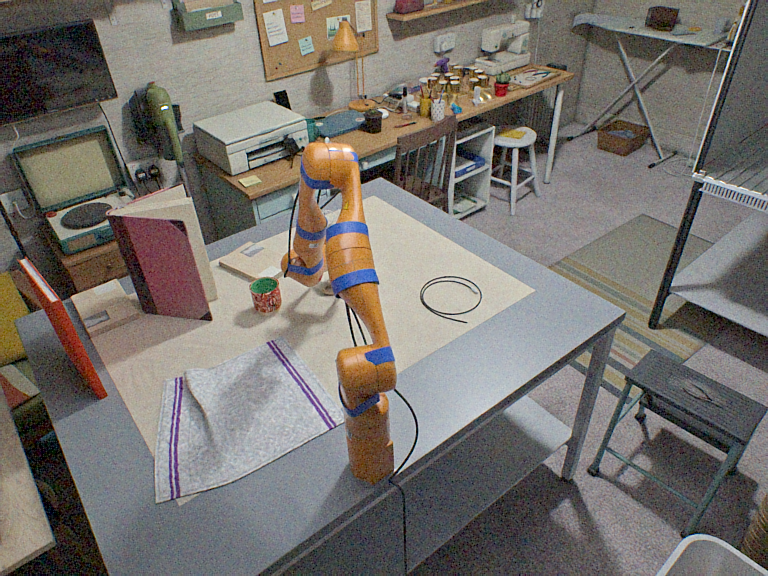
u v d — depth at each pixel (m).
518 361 1.436
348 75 3.122
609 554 1.833
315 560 1.630
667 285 2.499
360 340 1.525
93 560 1.693
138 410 1.364
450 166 2.788
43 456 2.247
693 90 3.907
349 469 1.205
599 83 4.430
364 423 1.062
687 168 3.957
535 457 1.871
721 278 2.587
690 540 1.608
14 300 2.134
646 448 2.146
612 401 2.334
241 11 2.514
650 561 1.809
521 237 3.353
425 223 1.996
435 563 1.835
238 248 1.883
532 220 3.501
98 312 1.644
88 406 1.383
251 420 1.318
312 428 1.291
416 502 1.760
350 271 1.046
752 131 2.443
